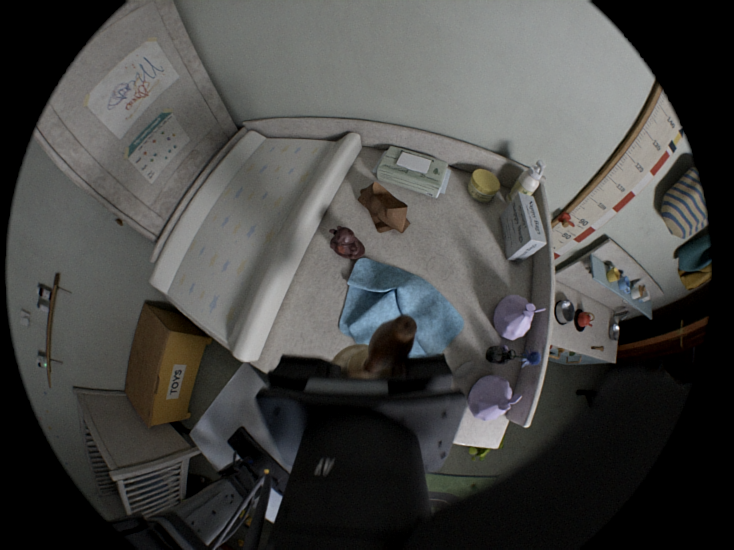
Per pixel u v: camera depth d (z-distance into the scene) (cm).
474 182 43.1
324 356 37.3
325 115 53.2
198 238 48.0
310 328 39.4
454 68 28.5
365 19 23.0
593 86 11.3
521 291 37.6
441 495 78.9
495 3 9.8
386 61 32.5
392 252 43.5
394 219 41.9
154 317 92.3
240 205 50.0
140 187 36.6
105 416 40.5
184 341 103.2
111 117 16.7
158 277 42.0
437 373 10.0
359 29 25.8
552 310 28.8
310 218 42.0
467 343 35.6
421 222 45.4
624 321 62.6
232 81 43.6
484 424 29.3
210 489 13.8
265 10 20.4
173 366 94.2
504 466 79.7
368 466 5.3
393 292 38.5
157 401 78.3
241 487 18.5
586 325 57.8
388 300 37.9
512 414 27.3
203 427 34.7
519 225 35.3
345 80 40.3
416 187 46.9
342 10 21.4
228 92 48.2
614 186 24.4
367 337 36.9
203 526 6.8
